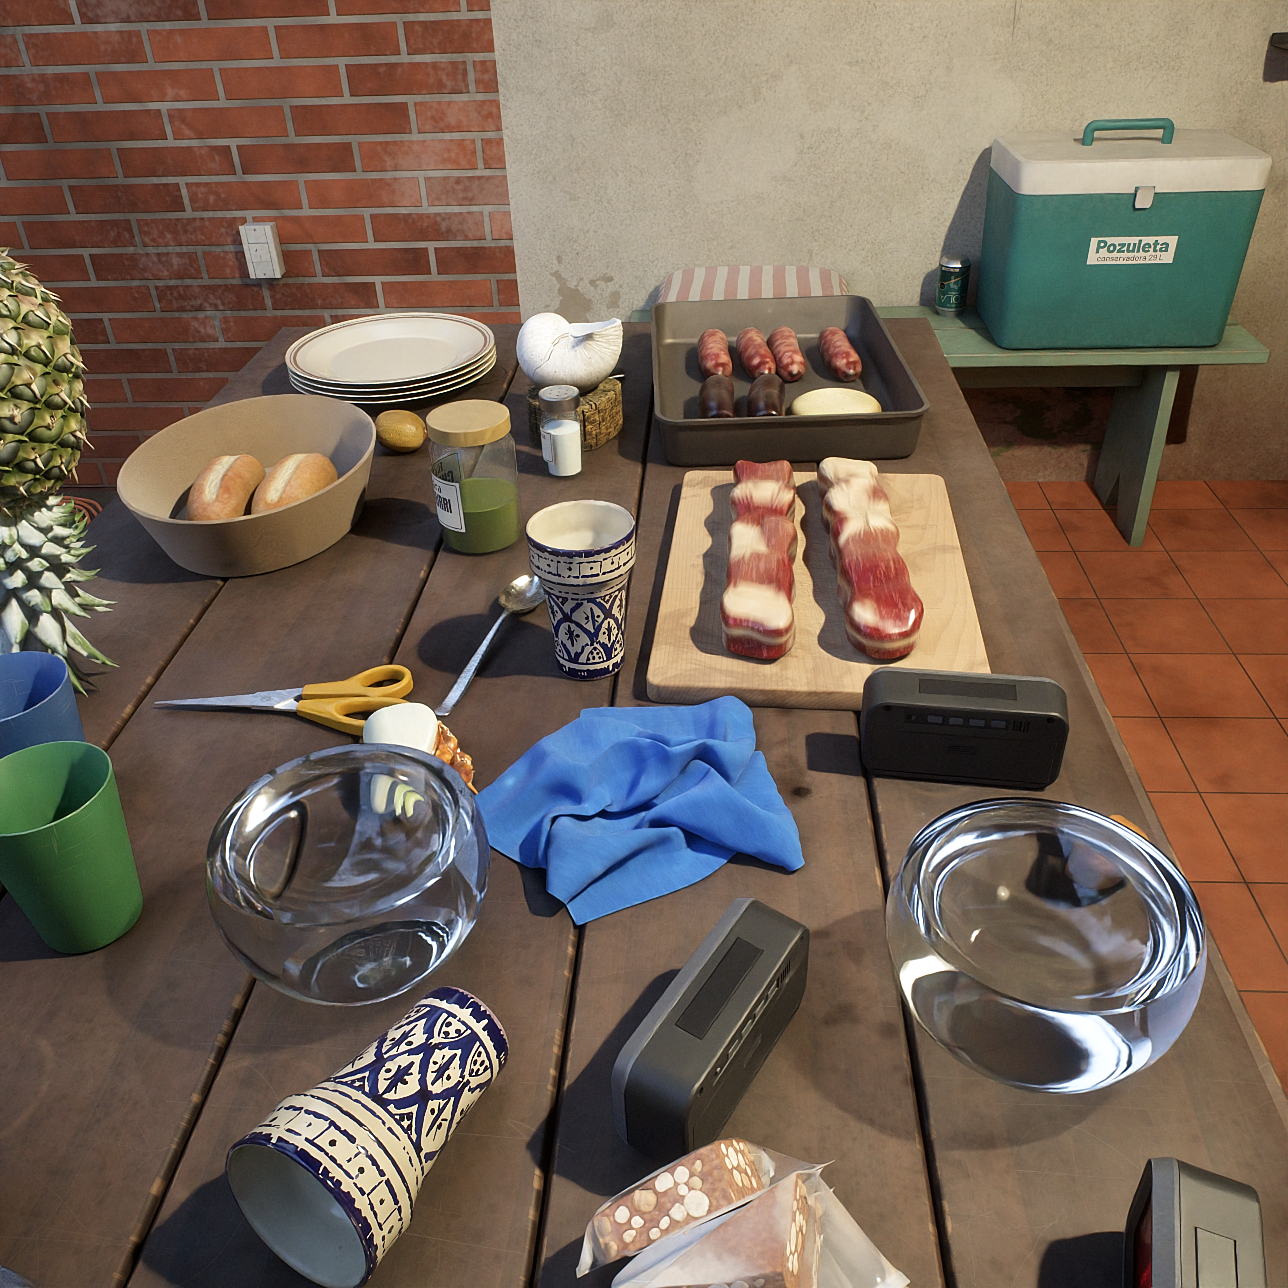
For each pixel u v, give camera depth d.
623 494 1.113
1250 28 2.222
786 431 1.133
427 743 0.725
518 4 2.269
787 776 0.756
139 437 2.858
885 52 2.281
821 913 0.655
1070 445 2.731
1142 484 2.431
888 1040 0.583
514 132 2.404
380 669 0.855
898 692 0.722
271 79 2.373
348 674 0.872
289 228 2.544
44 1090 0.575
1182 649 2.174
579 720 0.771
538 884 0.682
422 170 2.458
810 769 0.761
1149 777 1.873
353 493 1.034
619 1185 0.522
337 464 1.165
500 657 0.885
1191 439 2.705
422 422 1.205
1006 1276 0.483
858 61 2.292
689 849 0.698
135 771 0.783
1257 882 1.673
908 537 0.985
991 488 1.098
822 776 0.755
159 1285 0.492
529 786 0.725
